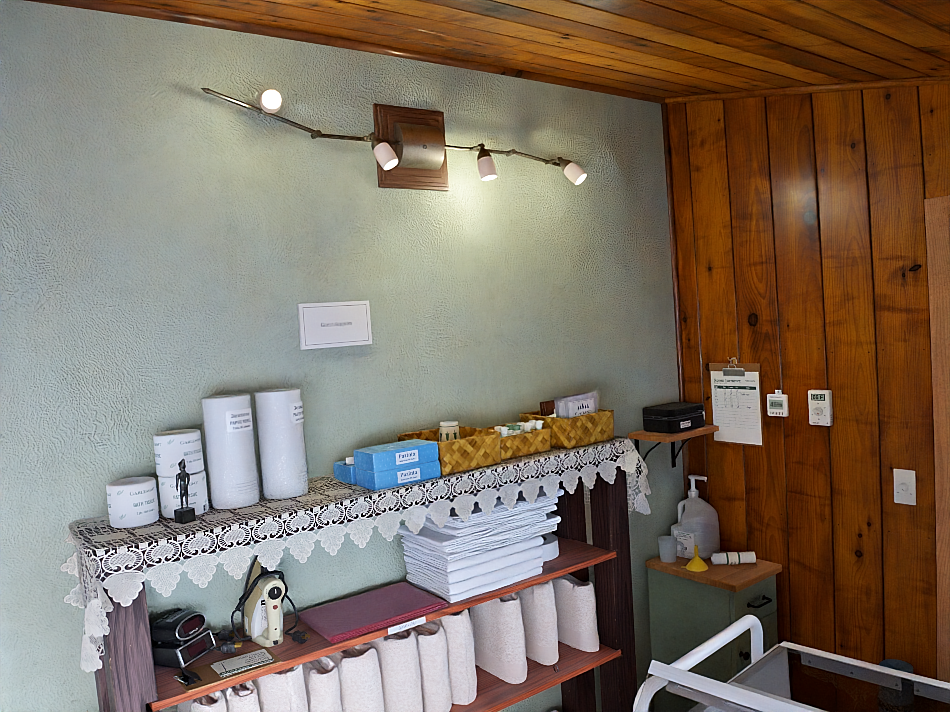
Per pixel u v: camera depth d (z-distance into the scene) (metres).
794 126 2.585
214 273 1.972
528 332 2.611
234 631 1.891
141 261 1.865
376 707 1.978
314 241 2.141
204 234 1.957
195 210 1.943
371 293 2.250
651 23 1.820
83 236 1.784
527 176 2.609
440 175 2.358
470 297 2.465
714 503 3.007
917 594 2.370
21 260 1.705
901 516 2.397
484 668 2.366
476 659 2.392
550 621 2.350
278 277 2.078
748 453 2.858
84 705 1.778
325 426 2.162
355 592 2.216
